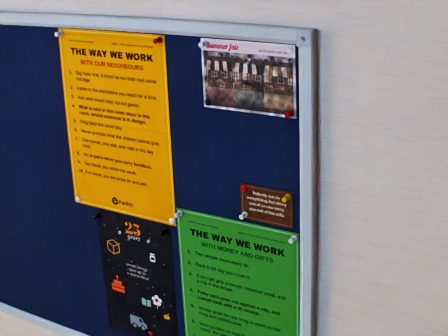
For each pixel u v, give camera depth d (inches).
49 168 52.14
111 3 45.22
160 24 43.10
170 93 44.53
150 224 48.65
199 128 44.22
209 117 43.60
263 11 40.02
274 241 43.91
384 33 36.85
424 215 38.79
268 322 46.08
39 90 50.28
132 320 52.53
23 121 52.08
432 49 35.79
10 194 55.35
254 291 45.88
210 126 43.76
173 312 50.11
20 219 55.64
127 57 45.36
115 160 48.53
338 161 40.51
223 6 41.21
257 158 42.75
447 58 35.53
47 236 54.56
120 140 47.76
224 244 45.95
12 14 49.18
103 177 49.57
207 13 41.90
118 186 49.10
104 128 48.16
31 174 53.36
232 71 41.77
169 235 48.08
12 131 53.04
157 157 46.57
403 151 38.32
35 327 59.67
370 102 38.44
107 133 48.16
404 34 36.31
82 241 52.68
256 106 41.67
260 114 41.73
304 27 39.03
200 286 48.08
